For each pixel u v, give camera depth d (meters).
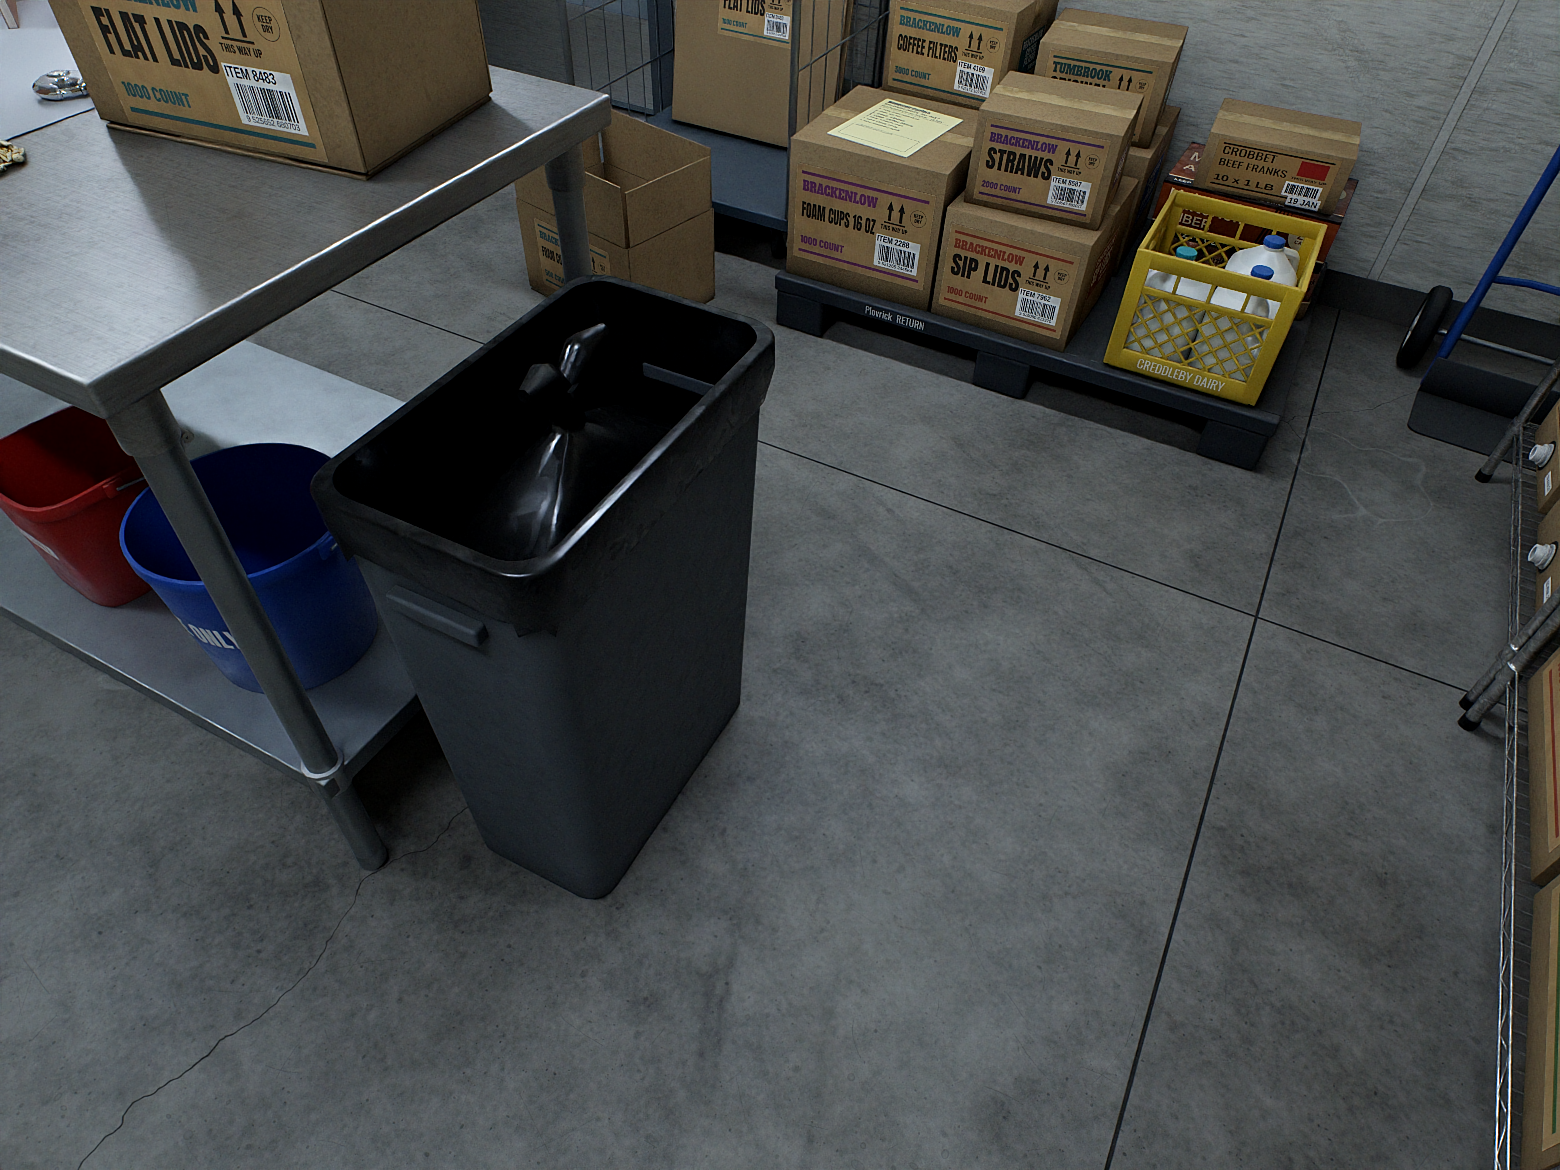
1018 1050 1.348
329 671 1.409
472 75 1.198
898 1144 1.264
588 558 0.989
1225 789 1.647
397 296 2.632
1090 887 1.517
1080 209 2.124
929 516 2.093
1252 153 2.231
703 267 2.571
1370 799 1.642
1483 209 2.438
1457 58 2.279
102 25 1.059
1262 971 1.435
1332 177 2.196
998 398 2.395
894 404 2.366
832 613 1.893
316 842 1.530
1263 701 1.778
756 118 2.937
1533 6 2.163
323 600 1.320
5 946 1.404
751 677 1.780
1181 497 2.161
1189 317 2.104
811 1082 1.312
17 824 1.535
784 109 2.886
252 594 1.092
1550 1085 1.129
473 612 1.022
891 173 2.208
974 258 2.244
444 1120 1.267
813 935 1.451
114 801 1.568
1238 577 1.995
